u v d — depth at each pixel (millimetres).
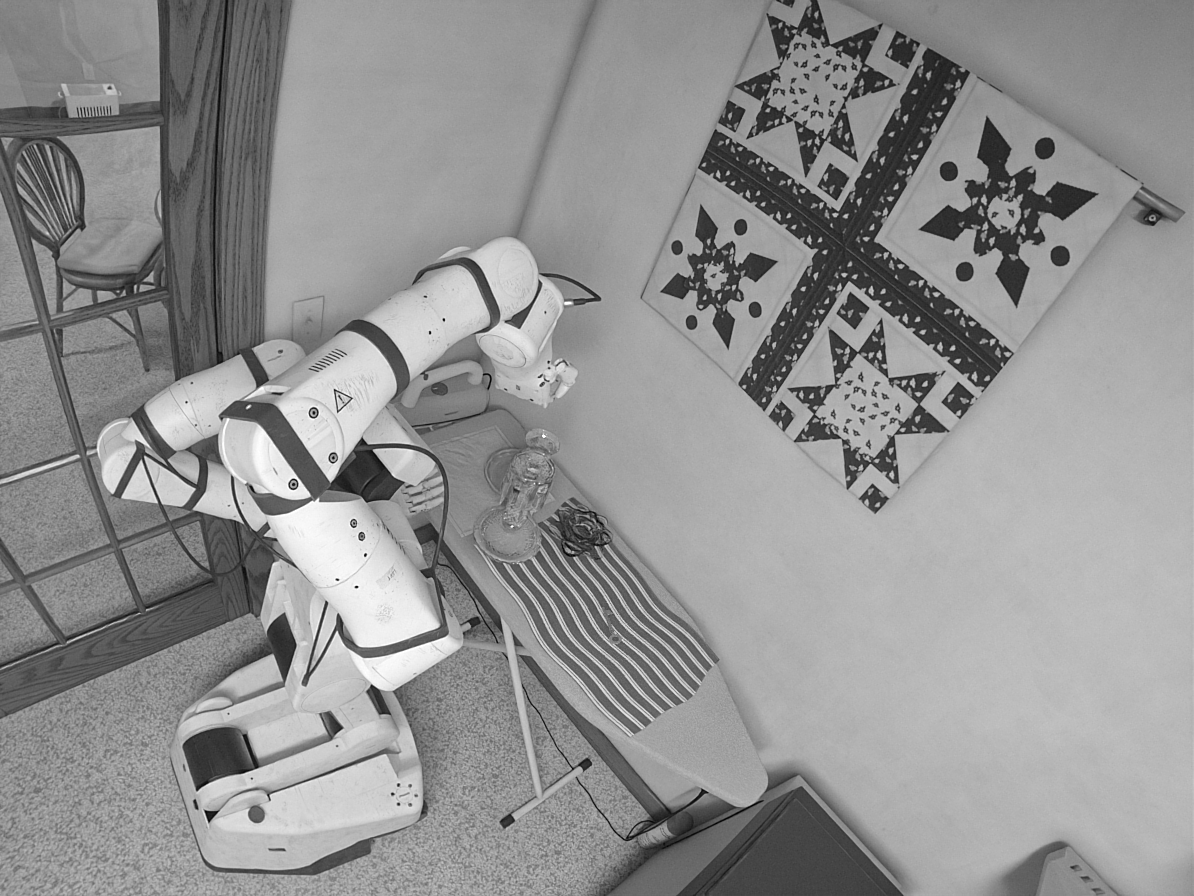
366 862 1529
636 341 1371
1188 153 585
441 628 642
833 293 997
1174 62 572
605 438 1533
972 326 846
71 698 1490
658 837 1717
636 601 1383
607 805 1881
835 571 1174
